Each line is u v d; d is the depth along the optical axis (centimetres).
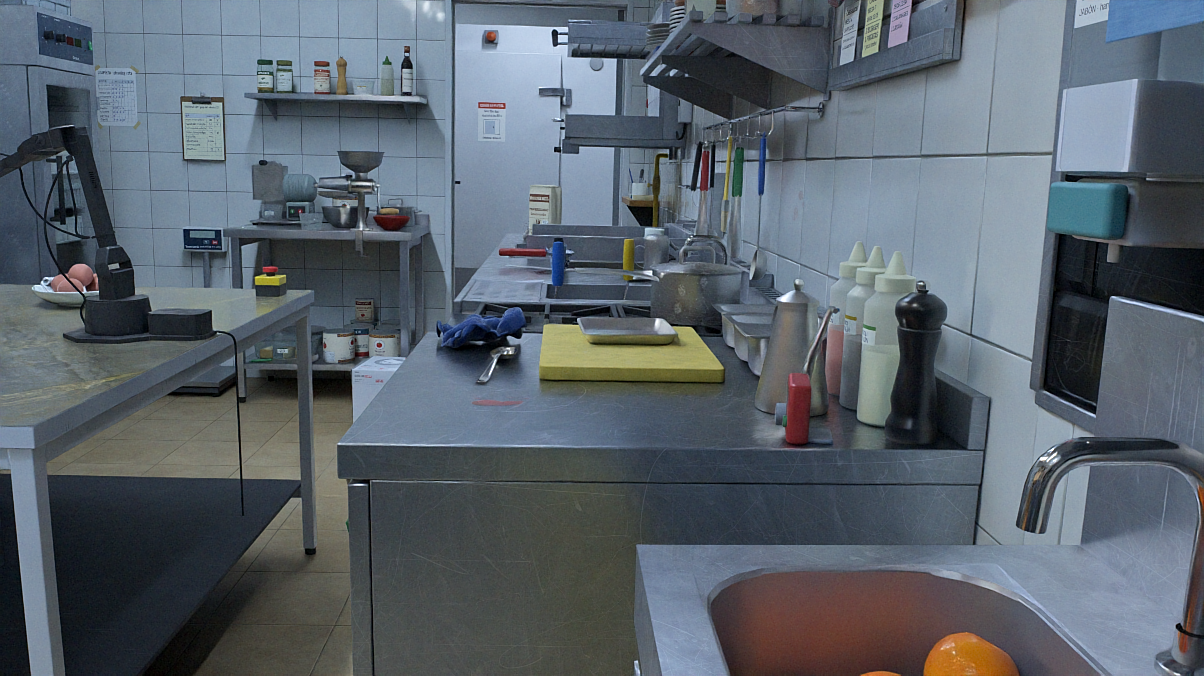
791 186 197.2
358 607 104.7
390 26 502.9
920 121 126.3
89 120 424.2
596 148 724.5
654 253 268.0
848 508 105.3
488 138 712.3
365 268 524.4
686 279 182.5
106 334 199.7
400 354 486.4
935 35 115.1
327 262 522.8
